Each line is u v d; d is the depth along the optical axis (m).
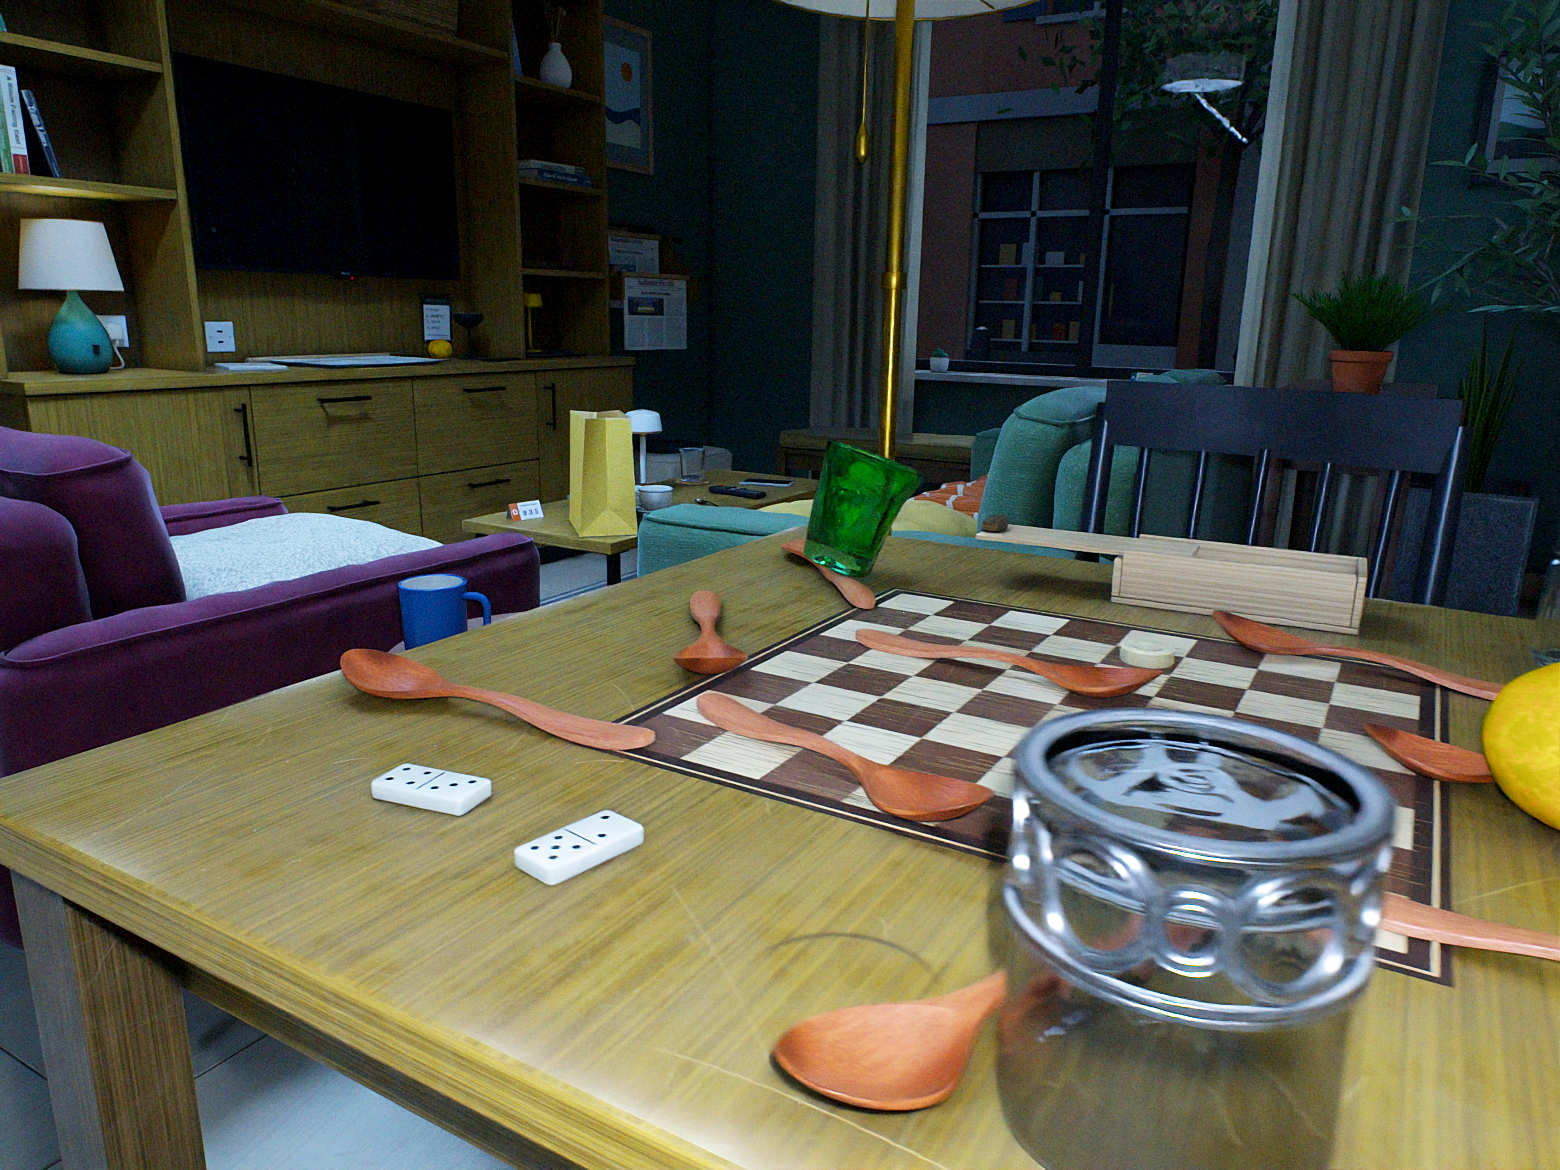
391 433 3.342
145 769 0.501
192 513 1.889
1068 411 1.688
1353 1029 0.334
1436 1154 0.285
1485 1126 0.295
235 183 3.082
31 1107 1.308
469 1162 1.238
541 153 4.208
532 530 2.508
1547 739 0.445
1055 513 1.672
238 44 3.111
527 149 4.143
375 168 3.470
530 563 1.710
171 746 0.527
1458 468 1.100
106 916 0.421
